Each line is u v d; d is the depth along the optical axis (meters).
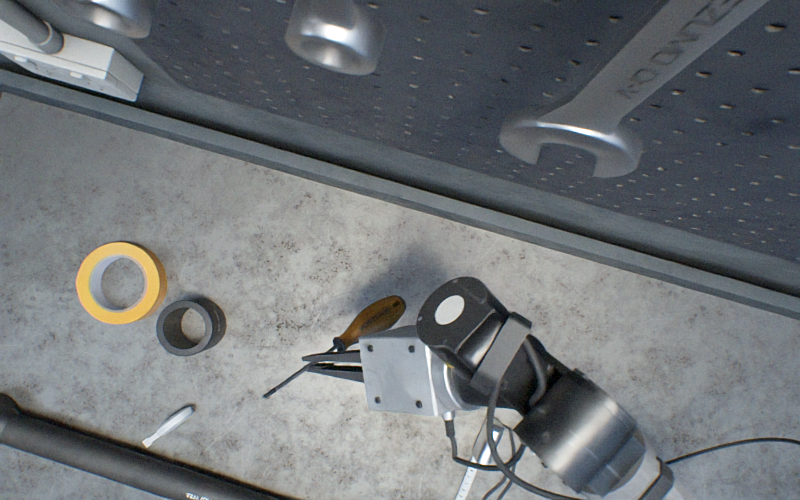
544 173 0.525
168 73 0.555
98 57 0.600
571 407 0.379
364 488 0.901
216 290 0.910
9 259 0.910
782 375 0.909
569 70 0.306
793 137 0.309
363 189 0.851
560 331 0.910
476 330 0.396
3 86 0.859
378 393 0.527
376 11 0.302
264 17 0.352
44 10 0.542
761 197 0.420
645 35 0.168
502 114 0.402
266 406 0.904
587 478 0.377
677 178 0.432
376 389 0.528
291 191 0.915
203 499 0.848
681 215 0.534
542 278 0.913
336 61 0.241
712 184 0.422
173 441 0.902
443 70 0.355
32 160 0.915
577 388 0.383
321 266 0.912
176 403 0.904
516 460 0.461
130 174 0.915
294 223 0.914
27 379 0.904
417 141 0.541
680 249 0.801
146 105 0.873
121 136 0.917
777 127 0.303
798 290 0.852
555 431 0.376
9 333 0.906
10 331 0.906
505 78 0.340
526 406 0.418
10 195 0.913
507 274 0.913
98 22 0.267
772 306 0.845
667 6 0.154
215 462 0.901
